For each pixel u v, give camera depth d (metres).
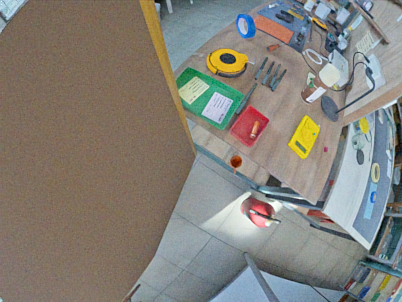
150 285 1.024
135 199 0.286
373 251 0.923
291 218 1.137
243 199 1.166
